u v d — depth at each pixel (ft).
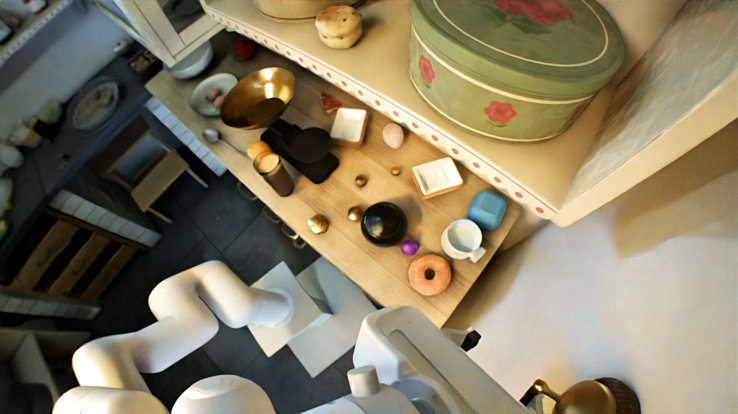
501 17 0.823
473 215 2.402
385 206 2.255
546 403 0.840
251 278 5.169
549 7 0.856
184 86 3.245
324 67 1.254
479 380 0.667
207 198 5.795
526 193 1.000
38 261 3.341
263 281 2.921
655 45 0.849
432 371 0.682
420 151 2.746
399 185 2.624
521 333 1.441
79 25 3.096
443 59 0.850
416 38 0.928
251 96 2.471
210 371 4.563
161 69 3.612
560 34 0.796
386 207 2.249
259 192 2.647
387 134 2.629
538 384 0.656
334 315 4.865
